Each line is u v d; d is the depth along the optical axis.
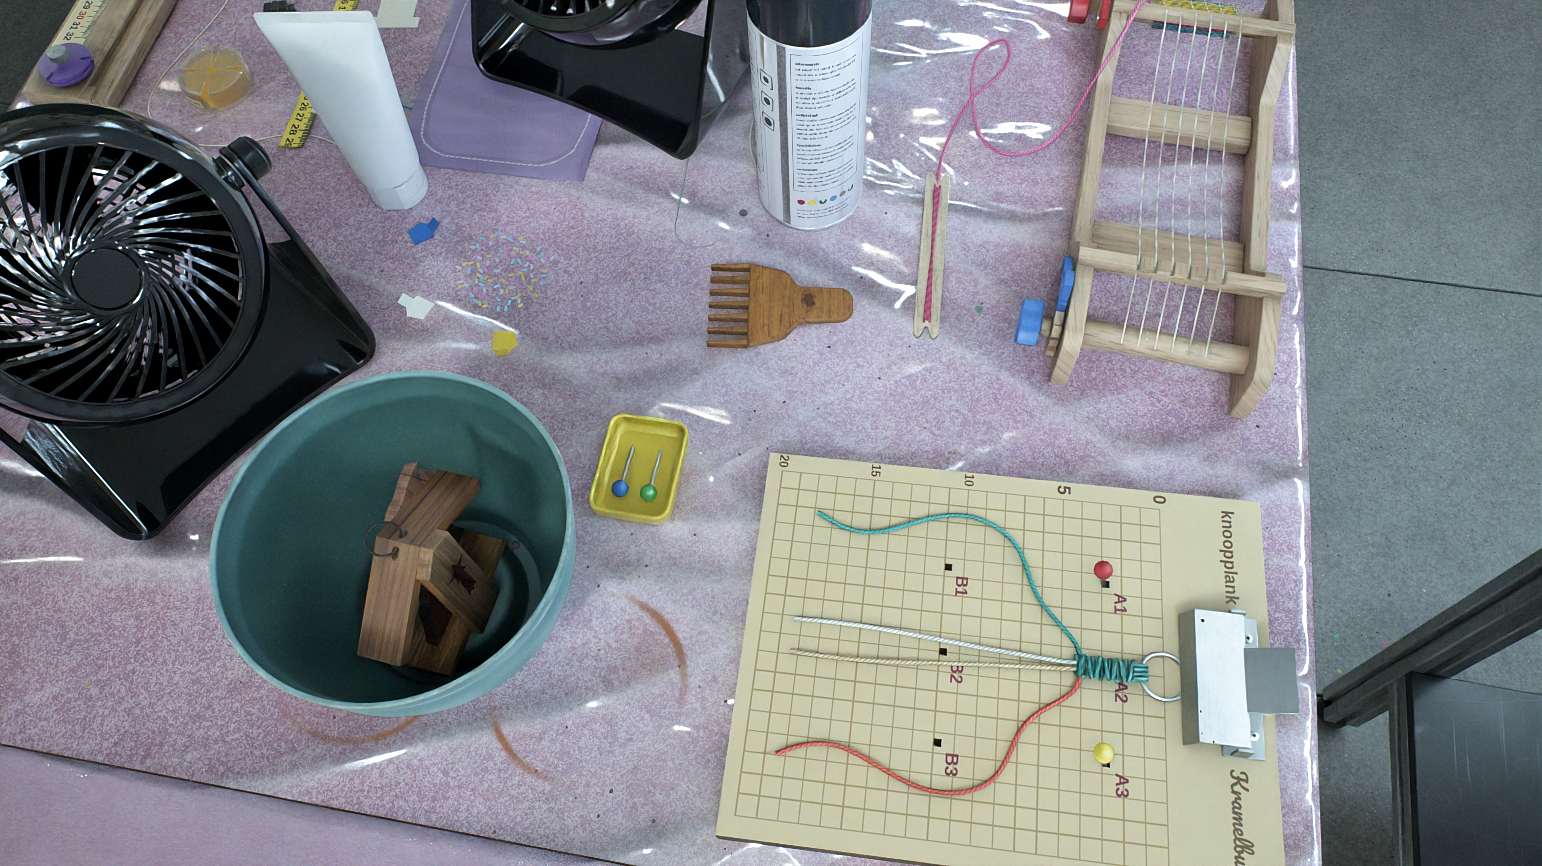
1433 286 1.562
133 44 0.784
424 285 0.701
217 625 0.606
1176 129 0.721
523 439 0.564
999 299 0.684
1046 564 0.592
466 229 0.720
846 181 0.680
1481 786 1.044
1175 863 0.524
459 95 0.766
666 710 0.578
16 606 0.614
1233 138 0.716
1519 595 0.928
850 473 0.619
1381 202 1.628
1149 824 0.533
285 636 0.542
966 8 0.793
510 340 0.681
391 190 0.710
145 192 0.517
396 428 0.580
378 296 0.699
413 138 0.752
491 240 0.715
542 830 0.553
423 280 0.703
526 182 0.735
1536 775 1.047
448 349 0.680
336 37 0.617
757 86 0.623
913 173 0.729
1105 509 0.605
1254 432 0.638
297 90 0.778
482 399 0.553
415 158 0.705
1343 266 1.581
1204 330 0.669
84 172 0.506
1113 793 0.539
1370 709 1.221
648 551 0.617
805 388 0.660
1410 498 1.422
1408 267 1.577
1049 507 0.606
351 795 0.564
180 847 0.555
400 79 0.780
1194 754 0.546
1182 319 0.673
